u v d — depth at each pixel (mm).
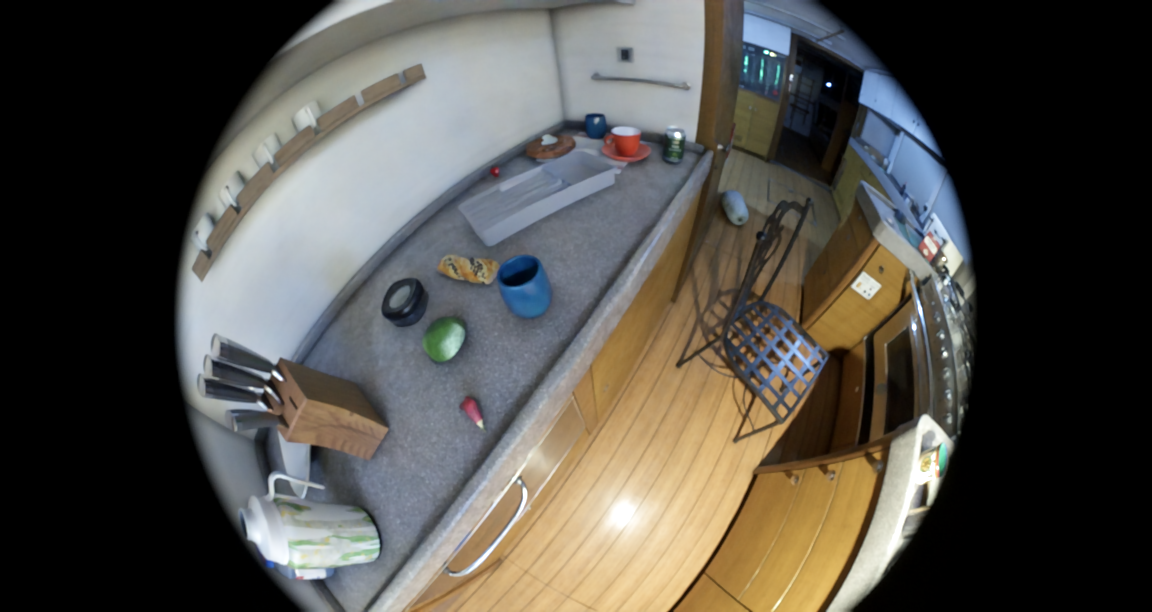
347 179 420
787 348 1283
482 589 774
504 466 332
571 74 751
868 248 665
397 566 233
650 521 939
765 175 2347
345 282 538
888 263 603
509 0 312
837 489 383
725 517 884
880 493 212
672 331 1435
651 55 555
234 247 203
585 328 415
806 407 1080
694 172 649
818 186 2285
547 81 750
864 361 861
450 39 383
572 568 845
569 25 553
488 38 461
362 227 522
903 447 206
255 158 155
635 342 954
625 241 540
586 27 542
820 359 800
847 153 1588
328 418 251
